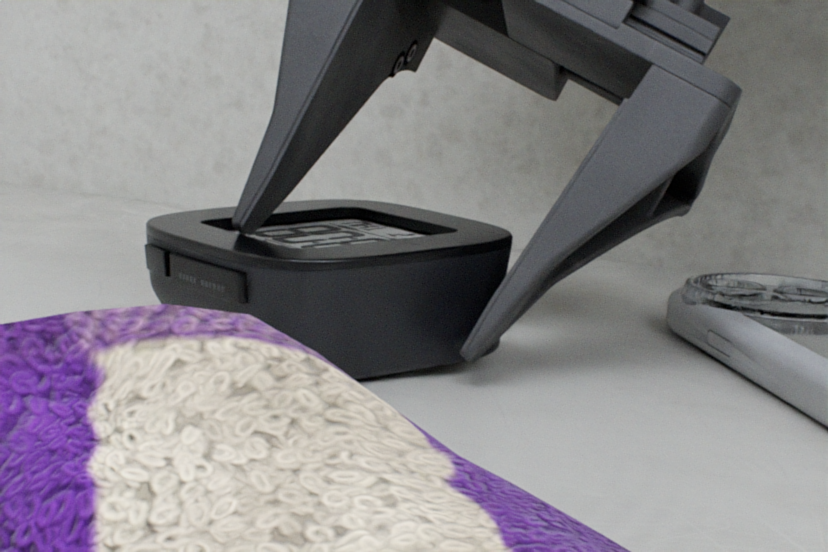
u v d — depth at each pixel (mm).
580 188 401
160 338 117
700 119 400
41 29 723
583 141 624
